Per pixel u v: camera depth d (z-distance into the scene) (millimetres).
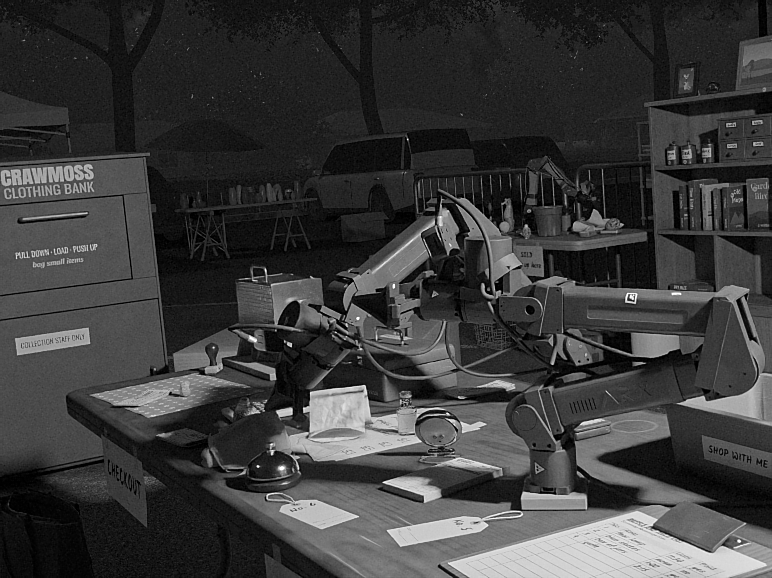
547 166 5758
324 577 1191
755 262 4960
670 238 5195
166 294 11078
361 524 1320
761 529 1193
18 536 2914
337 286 1578
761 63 4636
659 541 1171
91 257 4337
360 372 2043
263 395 2140
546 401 1303
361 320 1561
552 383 1335
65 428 4327
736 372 1181
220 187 34097
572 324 1279
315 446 1665
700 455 1383
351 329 4301
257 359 1559
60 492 4105
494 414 1825
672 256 5210
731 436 1323
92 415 2116
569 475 1321
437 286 1364
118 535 3542
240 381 2307
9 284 4177
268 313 2547
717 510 1265
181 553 3320
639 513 1265
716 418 1325
